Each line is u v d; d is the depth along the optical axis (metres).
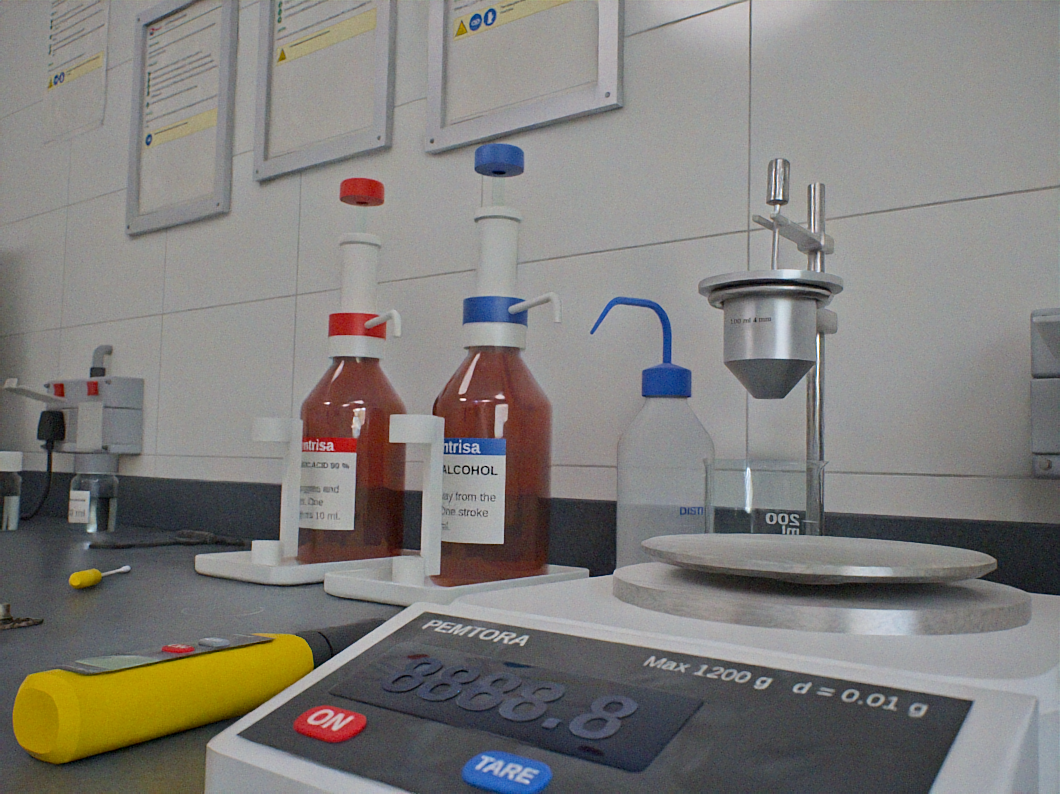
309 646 0.414
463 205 1.020
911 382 0.720
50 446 1.431
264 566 0.769
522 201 0.969
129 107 1.472
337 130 1.151
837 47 0.773
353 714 0.251
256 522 1.190
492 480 0.741
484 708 0.243
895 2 0.747
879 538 0.717
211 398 1.285
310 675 0.284
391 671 0.273
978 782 0.184
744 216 0.814
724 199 0.827
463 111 1.022
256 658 0.381
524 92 0.970
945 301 0.708
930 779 0.186
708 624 0.286
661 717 0.224
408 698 0.256
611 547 0.863
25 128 1.693
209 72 1.331
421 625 0.301
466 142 1.010
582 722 0.228
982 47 0.704
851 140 0.761
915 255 0.724
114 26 1.518
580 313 0.915
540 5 0.965
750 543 0.352
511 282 0.791
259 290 1.235
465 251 1.013
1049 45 0.677
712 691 0.231
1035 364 0.627
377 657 0.285
